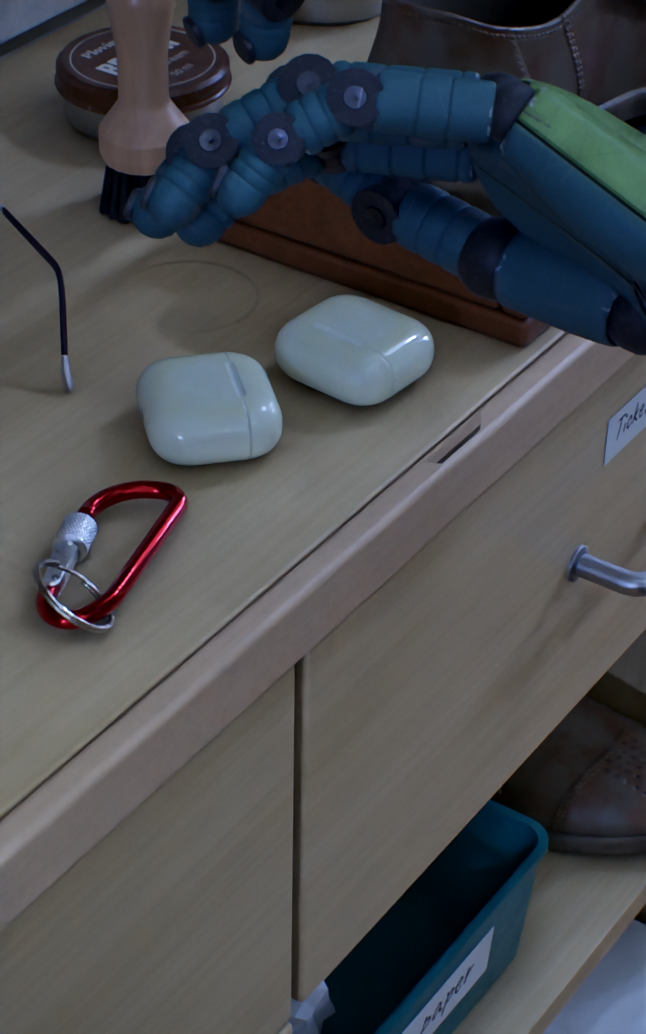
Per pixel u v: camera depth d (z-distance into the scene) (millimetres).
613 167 514
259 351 814
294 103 526
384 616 763
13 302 840
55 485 744
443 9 890
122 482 746
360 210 606
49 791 623
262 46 587
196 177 546
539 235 572
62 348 790
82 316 833
